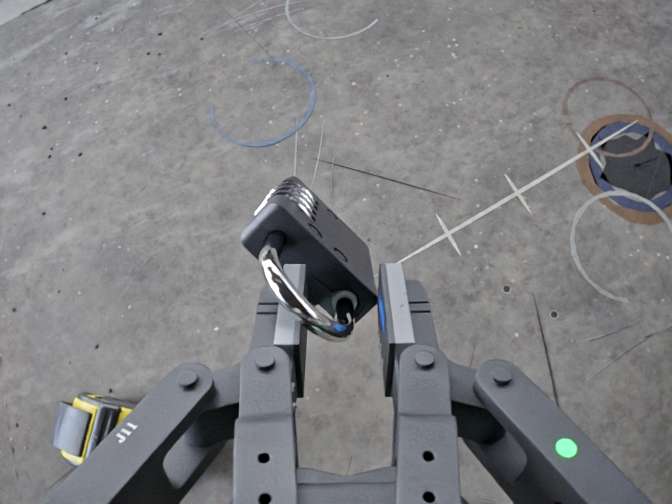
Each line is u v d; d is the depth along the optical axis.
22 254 0.388
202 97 0.418
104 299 0.364
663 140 0.353
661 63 0.378
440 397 0.114
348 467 0.303
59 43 0.472
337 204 0.368
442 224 0.352
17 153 0.427
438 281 0.338
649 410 0.290
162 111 0.419
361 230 0.358
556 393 0.303
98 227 0.386
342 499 0.095
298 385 0.140
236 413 0.122
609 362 0.304
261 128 0.399
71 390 0.342
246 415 0.111
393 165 0.373
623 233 0.333
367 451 0.306
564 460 0.098
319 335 0.137
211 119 0.408
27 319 0.366
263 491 0.090
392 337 0.132
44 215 0.398
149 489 0.104
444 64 0.401
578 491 0.092
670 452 0.278
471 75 0.394
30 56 0.472
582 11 0.406
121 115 0.424
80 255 0.380
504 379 0.116
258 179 0.383
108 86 0.439
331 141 0.387
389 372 0.137
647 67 0.378
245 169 0.388
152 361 0.343
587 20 0.402
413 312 0.146
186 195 0.386
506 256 0.338
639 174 0.346
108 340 0.352
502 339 0.319
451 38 0.409
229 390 0.123
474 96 0.386
